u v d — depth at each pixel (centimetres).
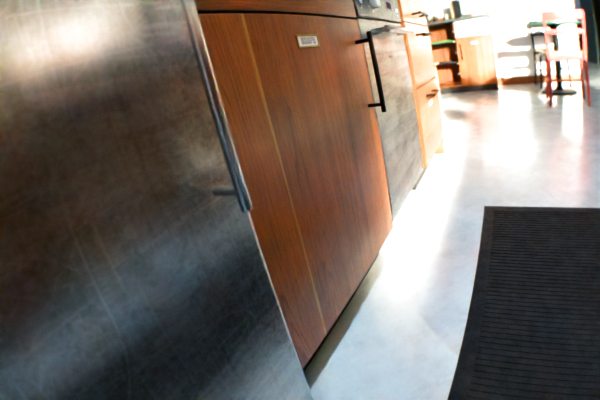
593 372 44.1
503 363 55.0
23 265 18.5
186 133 30.7
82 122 22.1
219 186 34.6
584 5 478.7
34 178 19.2
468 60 351.3
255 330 39.5
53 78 19.8
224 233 35.3
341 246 68.3
